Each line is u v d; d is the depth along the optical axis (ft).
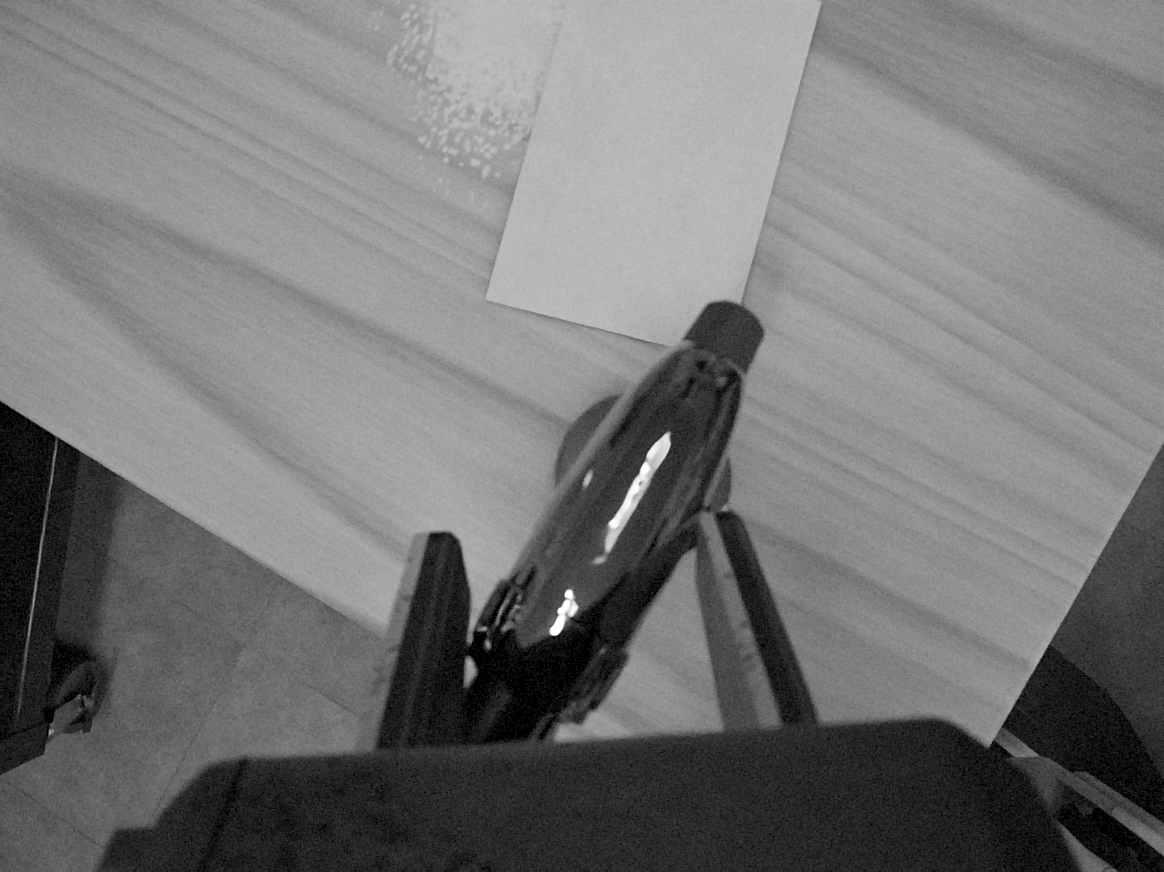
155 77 1.083
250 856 0.273
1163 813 3.106
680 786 0.282
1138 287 0.940
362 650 4.041
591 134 1.010
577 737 0.989
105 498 4.219
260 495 1.044
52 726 3.755
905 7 0.981
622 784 0.284
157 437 1.062
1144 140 0.945
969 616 0.946
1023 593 0.941
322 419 1.039
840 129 0.983
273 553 1.039
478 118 1.030
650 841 0.266
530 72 1.025
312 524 1.035
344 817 0.283
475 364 1.021
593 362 1.005
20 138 1.101
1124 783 3.126
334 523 1.032
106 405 1.072
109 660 4.182
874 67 0.982
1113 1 0.955
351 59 1.054
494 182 1.027
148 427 1.064
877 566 0.960
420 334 1.030
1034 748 3.167
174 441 1.060
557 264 1.008
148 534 4.186
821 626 0.964
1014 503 0.946
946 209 0.967
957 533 0.951
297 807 0.288
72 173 1.090
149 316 1.070
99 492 4.224
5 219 1.098
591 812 0.276
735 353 0.506
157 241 1.073
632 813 0.275
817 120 0.987
